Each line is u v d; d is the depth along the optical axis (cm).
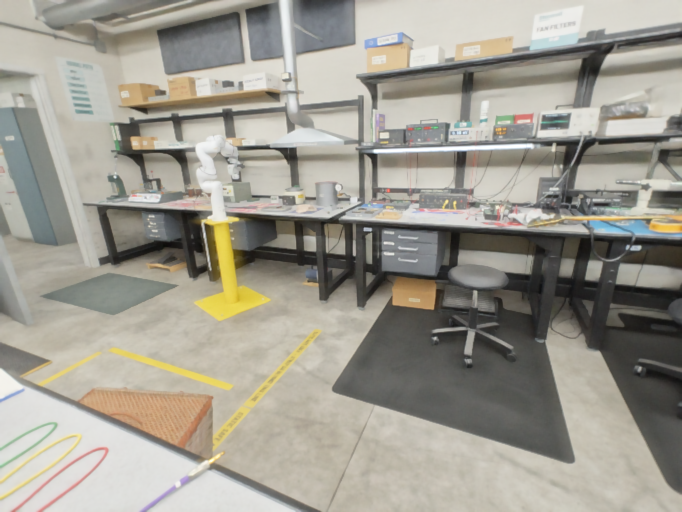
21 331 263.6
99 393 143.2
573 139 206.2
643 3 215.4
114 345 238.6
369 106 302.0
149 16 371.2
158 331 254.2
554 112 214.4
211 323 262.4
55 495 55.1
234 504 52.1
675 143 228.0
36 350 237.2
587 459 142.4
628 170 241.7
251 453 150.1
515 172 270.3
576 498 127.6
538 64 244.6
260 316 270.0
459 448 148.7
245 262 376.6
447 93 273.5
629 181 223.3
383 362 207.2
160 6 344.5
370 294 284.7
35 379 206.8
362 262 258.2
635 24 219.3
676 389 178.9
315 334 241.1
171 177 431.1
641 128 199.1
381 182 318.3
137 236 446.3
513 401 173.4
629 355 206.5
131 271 384.2
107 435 65.8
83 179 382.6
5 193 515.2
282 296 304.4
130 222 436.0
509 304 273.9
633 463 140.4
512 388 182.3
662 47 207.5
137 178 439.0
